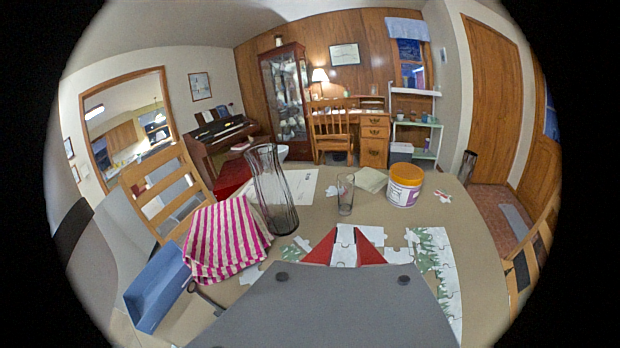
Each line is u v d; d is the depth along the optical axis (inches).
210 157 63.67
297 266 2.61
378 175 18.30
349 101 77.90
